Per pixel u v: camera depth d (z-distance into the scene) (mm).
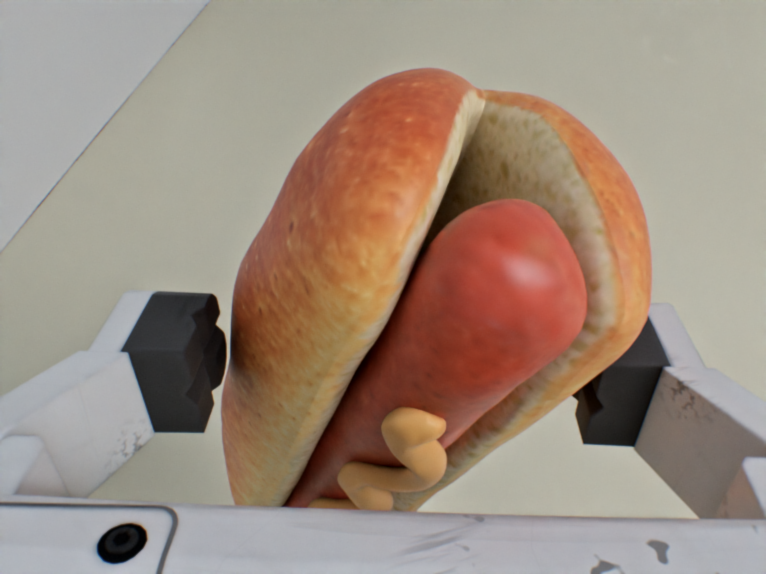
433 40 575
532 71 543
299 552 57
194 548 57
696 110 508
